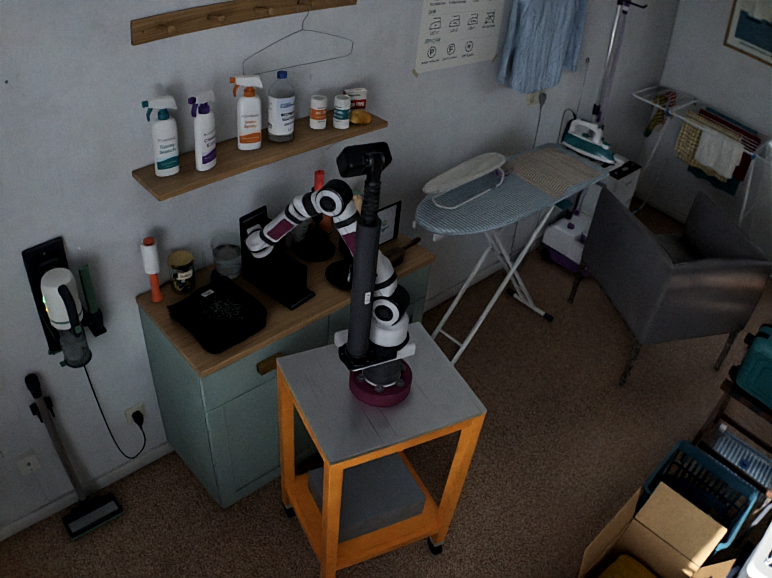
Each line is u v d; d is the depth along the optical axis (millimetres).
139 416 2228
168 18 1554
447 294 3397
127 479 2352
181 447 2289
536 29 2575
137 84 1618
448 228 2331
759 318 3545
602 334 3306
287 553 2190
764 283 2748
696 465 2400
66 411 2005
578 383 3005
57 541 2073
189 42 1660
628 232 2851
